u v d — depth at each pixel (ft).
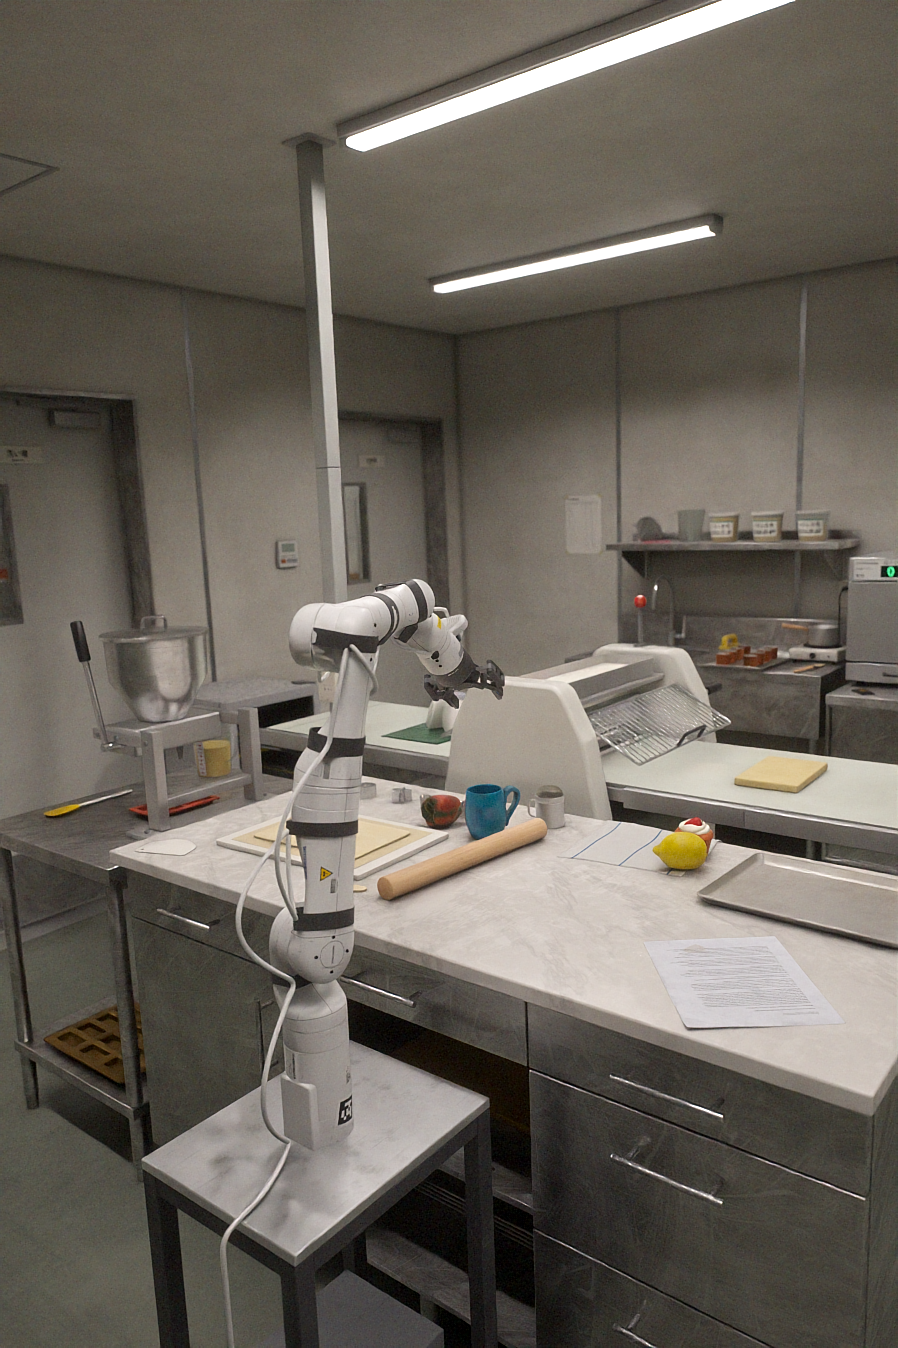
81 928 12.732
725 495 15.324
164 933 7.037
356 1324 5.048
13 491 12.250
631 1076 4.614
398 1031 7.148
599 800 7.817
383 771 18.025
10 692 12.425
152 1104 7.518
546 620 17.752
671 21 6.261
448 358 17.902
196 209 10.098
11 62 6.745
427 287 14.047
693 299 15.147
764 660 14.032
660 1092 4.462
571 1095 4.955
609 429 16.376
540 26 6.526
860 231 11.961
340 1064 4.525
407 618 5.100
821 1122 4.141
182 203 9.889
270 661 15.182
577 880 6.223
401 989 5.603
